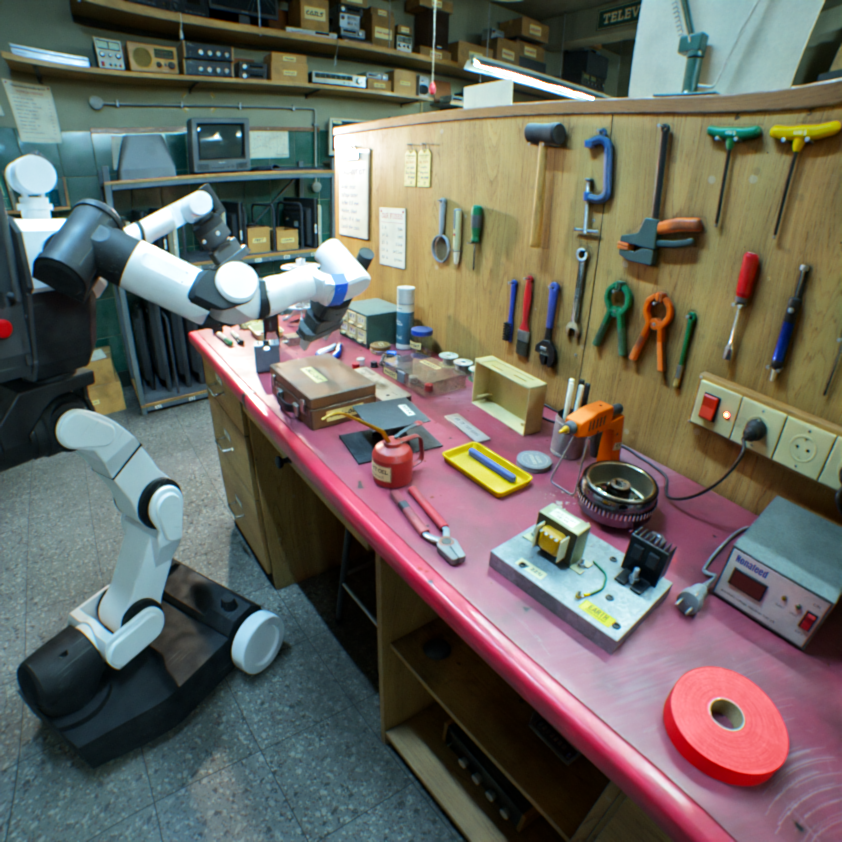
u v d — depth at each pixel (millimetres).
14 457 844
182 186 3028
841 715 469
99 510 2084
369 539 790
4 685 1271
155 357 3030
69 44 2342
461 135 1188
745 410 771
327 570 1866
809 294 661
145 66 2396
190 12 2371
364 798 1101
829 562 565
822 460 674
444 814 1069
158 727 1148
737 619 603
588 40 3776
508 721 866
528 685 537
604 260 970
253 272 844
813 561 568
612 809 533
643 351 954
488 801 1034
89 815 1002
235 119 2650
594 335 1044
